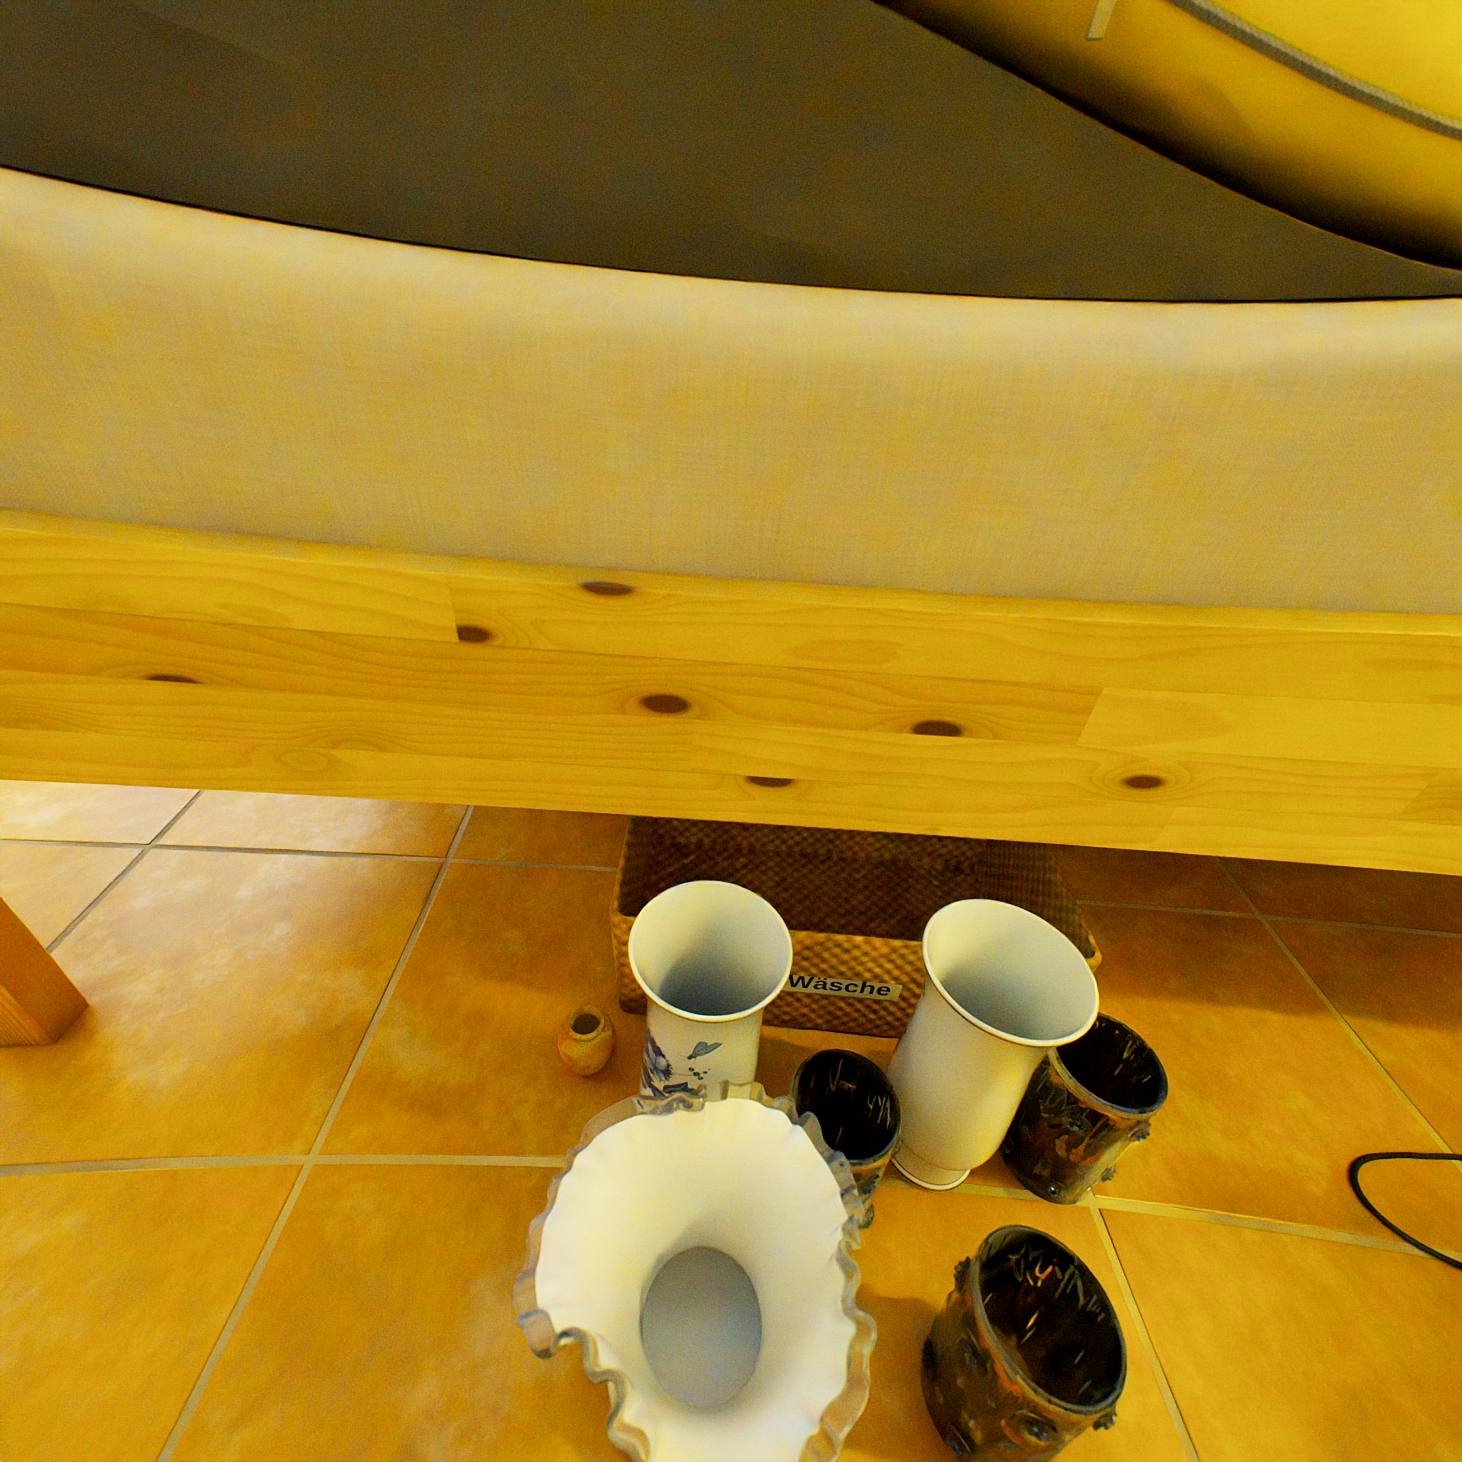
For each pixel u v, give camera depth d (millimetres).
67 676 445
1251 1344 566
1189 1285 587
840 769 475
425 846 870
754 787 486
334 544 415
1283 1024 770
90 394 380
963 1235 594
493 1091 652
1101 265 445
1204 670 426
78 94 421
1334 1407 549
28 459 400
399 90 409
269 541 410
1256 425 376
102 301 358
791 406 370
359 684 443
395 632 421
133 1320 535
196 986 718
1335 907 901
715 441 380
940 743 461
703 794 491
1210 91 407
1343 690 433
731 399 369
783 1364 419
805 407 370
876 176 422
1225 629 410
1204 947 837
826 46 394
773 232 436
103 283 356
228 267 356
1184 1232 614
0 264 355
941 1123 545
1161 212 432
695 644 421
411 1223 576
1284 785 475
